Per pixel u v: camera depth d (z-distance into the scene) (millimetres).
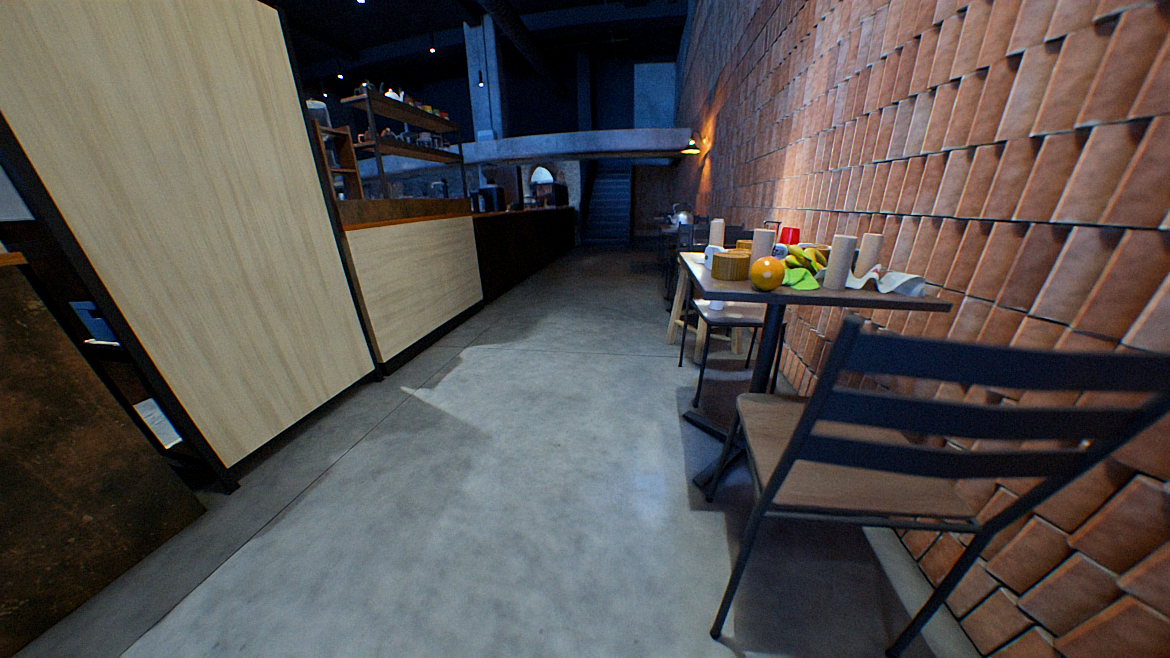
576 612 713
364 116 8931
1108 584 384
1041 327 506
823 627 640
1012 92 529
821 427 674
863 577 732
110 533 692
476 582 779
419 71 7555
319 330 1373
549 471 1165
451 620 689
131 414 947
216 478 1062
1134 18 354
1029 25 489
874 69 931
